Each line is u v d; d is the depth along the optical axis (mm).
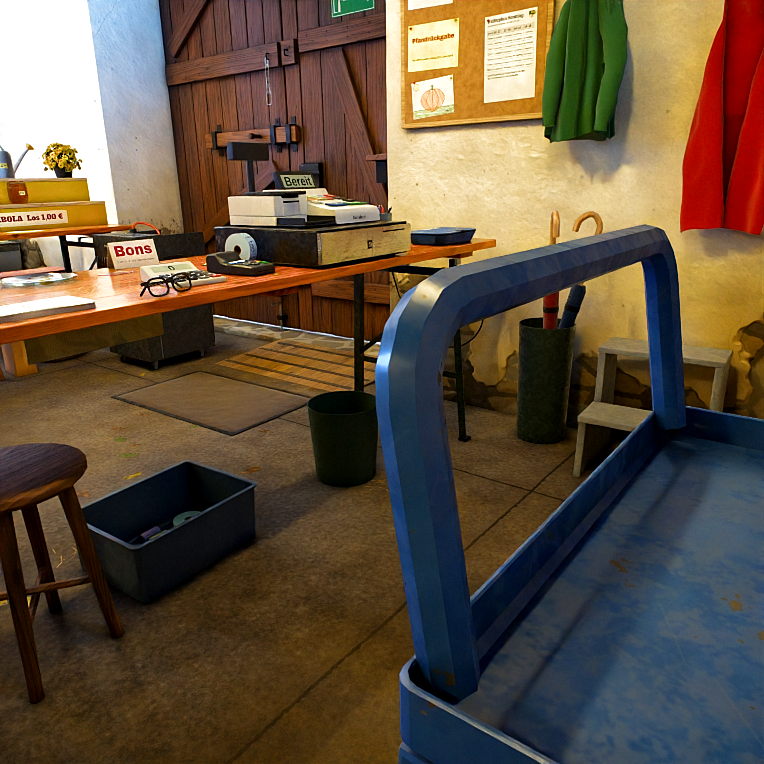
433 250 2048
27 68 4446
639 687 240
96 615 1526
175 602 1568
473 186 2593
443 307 201
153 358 3475
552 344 2315
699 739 217
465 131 2551
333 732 1187
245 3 3785
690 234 2149
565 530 329
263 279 1512
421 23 2518
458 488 2115
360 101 3467
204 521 1667
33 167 4750
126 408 2947
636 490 390
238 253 1757
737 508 366
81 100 4141
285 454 2410
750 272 2069
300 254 1683
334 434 2069
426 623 209
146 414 2858
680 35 2016
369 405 2245
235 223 1860
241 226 1859
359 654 1383
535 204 2453
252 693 1283
